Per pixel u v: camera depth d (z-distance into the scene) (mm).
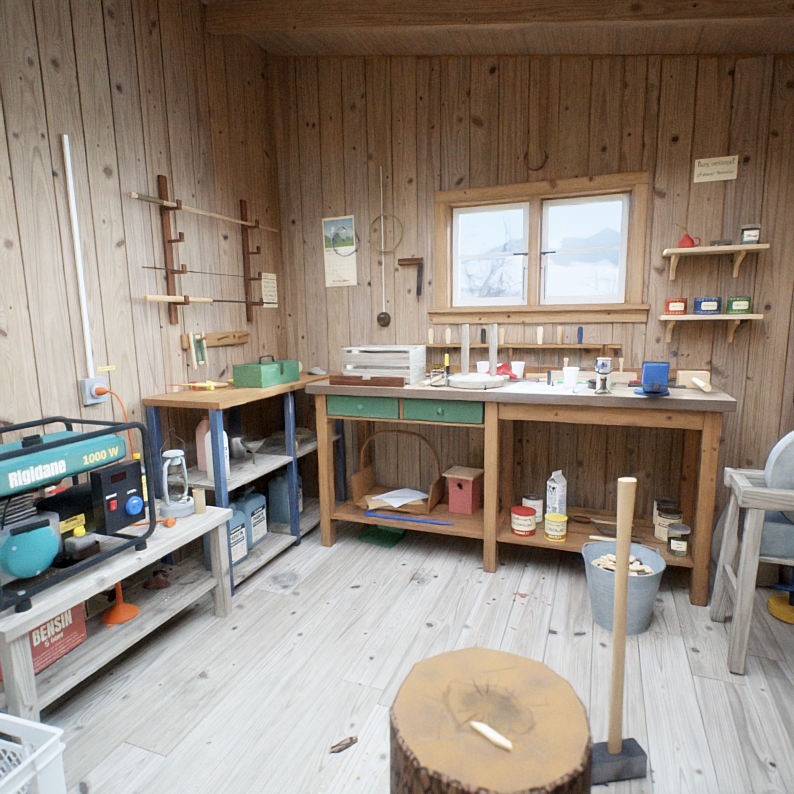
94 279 2114
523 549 2790
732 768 1449
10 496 1499
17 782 1186
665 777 1424
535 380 2604
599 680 1798
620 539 1326
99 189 2119
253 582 2494
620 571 1337
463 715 1090
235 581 2386
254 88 3004
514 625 2119
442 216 2917
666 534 2439
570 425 2862
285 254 3316
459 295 3062
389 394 2556
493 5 2156
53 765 1271
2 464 1453
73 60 1997
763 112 2360
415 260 2998
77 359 2060
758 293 2468
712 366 2582
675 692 1737
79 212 2043
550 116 2666
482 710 1103
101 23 2099
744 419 2566
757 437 2559
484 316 2920
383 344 3176
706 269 2527
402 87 2904
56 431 1993
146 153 2324
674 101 2470
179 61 2479
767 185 2393
